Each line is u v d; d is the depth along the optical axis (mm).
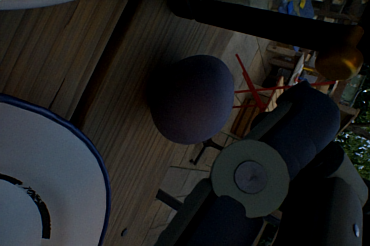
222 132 2762
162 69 196
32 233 144
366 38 116
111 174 193
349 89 6591
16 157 106
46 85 122
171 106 163
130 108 182
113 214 217
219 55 272
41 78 119
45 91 123
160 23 174
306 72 3630
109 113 166
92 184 150
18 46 106
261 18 138
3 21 98
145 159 227
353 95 6530
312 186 54
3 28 99
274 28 140
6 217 126
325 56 109
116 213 221
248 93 3180
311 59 3535
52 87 125
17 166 110
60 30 118
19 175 117
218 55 270
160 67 193
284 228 51
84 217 158
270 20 136
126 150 198
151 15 164
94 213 163
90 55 137
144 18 159
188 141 175
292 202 54
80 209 152
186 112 161
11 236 133
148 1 157
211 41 245
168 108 164
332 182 53
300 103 50
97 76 153
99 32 136
